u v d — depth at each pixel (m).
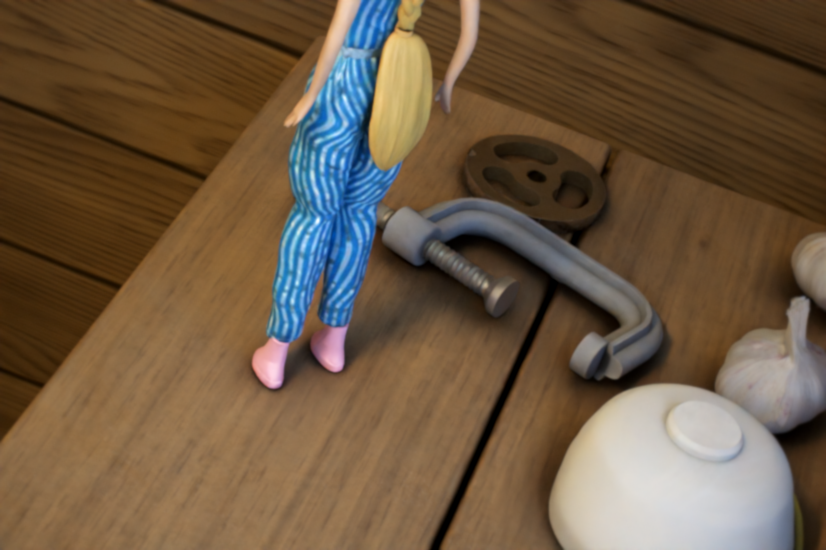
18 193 1.419
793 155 1.225
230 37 1.298
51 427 0.888
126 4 1.308
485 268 1.063
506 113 1.192
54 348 1.489
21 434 0.880
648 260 1.106
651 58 1.218
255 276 1.009
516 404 0.980
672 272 1.103
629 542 0.882
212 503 0.875
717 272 1.114
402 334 1.001
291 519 0.880
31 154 1.397
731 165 1.241
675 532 0.875
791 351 0.985
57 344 1.486
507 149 1.153
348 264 0.927
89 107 1.361
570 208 1.128
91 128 1.370
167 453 0.893
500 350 1.011
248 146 1.099
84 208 1.409
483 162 1.126
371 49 0.857
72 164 1.391
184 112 1.340
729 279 1.111
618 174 1.169
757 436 0.914
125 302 0.968
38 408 0.896
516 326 1.030
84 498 0.859
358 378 0.966
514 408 0.977
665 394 0.922
